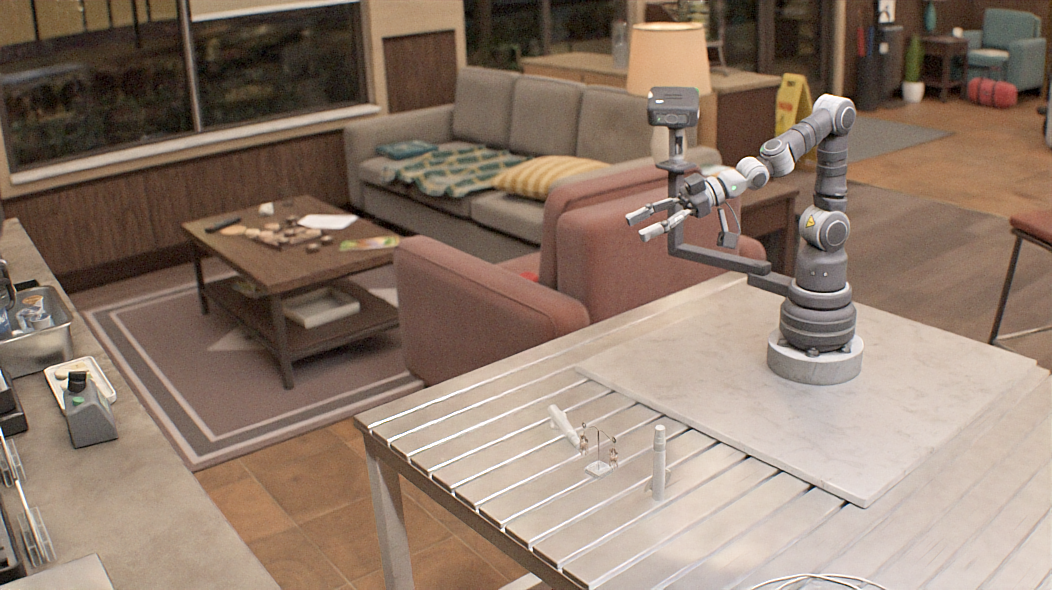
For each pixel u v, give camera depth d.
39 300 1.406
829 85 7.676
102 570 0.819
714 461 1.348
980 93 7.897
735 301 1.879
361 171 4.670
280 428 2.958
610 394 1.562
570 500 1.272
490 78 4.666
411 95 5.155
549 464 1.363
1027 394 1.486
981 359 1.570
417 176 4.139
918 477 1.268
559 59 4.829
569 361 1.689
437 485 1.346
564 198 2.362
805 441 1.353
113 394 1.221
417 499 2.566
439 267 2.652
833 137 1.427
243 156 4.635
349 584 2.217
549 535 1.209
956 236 4.511
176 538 0.929
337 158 4.975
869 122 7.247
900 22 8.040
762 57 7.079
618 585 1.095
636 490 1.288
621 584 1.096
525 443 1.423
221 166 4.574
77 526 0.946
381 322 3.413
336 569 2.276
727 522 1.203
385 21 4.933
